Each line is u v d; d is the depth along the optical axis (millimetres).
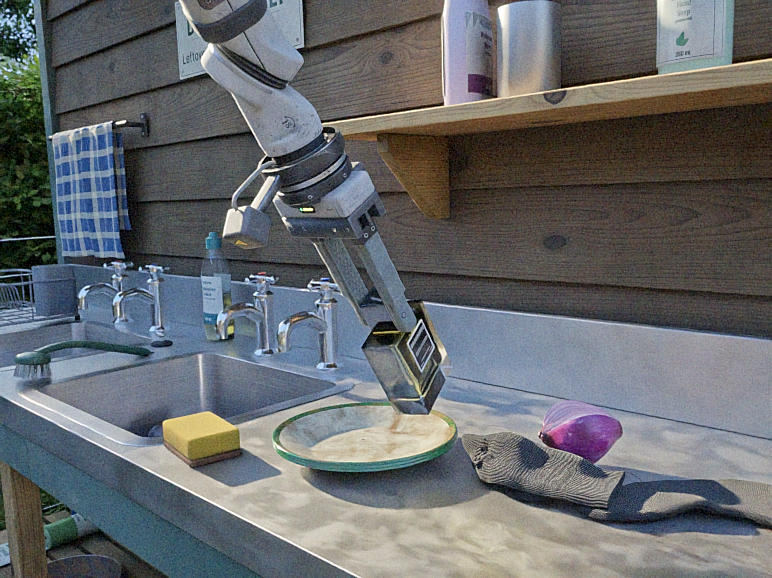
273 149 523
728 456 721
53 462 938
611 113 799
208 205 1538
